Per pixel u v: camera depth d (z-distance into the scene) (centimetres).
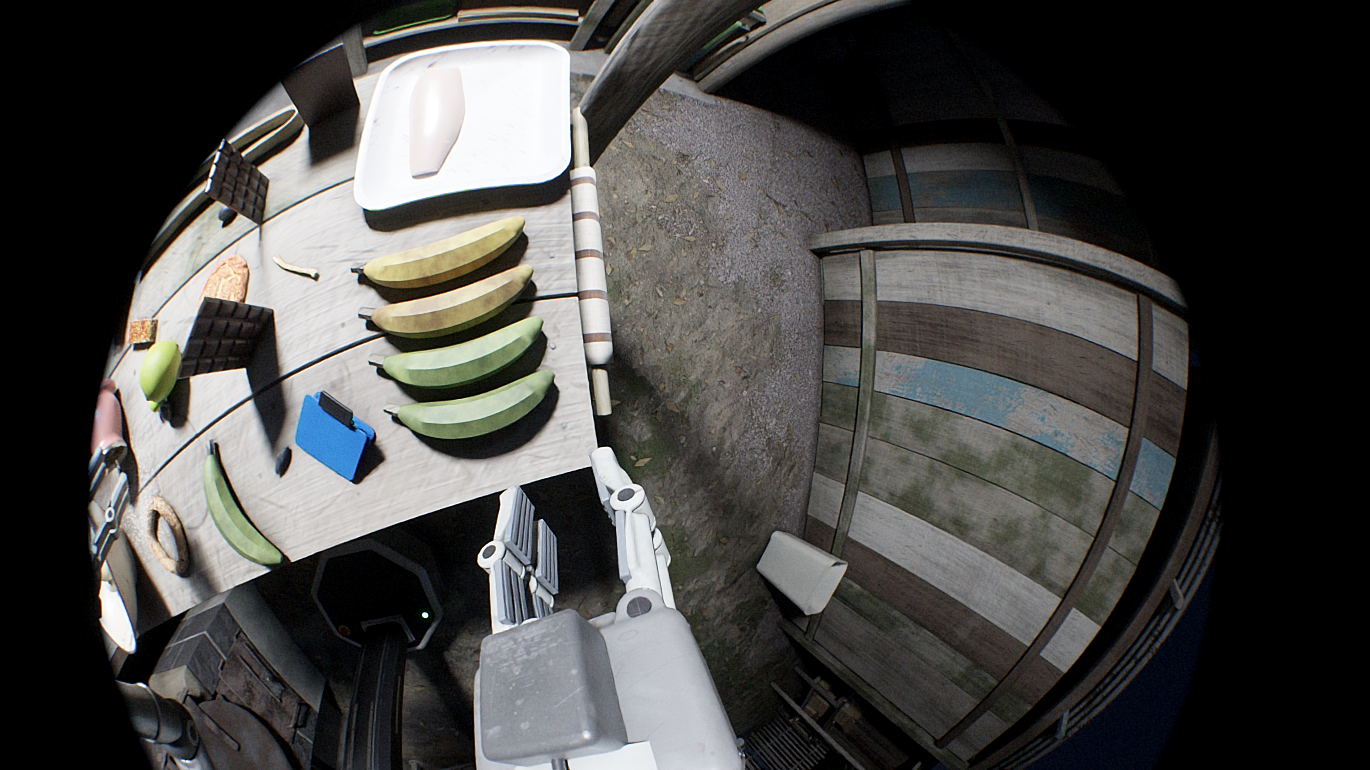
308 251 11.6
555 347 30.5
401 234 17.0
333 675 93.2
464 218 19.6
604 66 12.9
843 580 199.2
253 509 16.9
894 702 166.3
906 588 152.9
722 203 101.9
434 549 106.8
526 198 21.4
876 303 120.0
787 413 170.9
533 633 7.4
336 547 66.3
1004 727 82.1
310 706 69.3
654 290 109.1
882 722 291.1
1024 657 77.4
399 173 12.8
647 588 10.3
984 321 74.9
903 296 106.0
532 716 5.8
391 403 23.1
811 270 138.9
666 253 103.9
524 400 28.1
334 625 70.2
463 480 31.0
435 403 25.1
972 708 106.9
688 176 89.8
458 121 11.7
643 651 8.5
